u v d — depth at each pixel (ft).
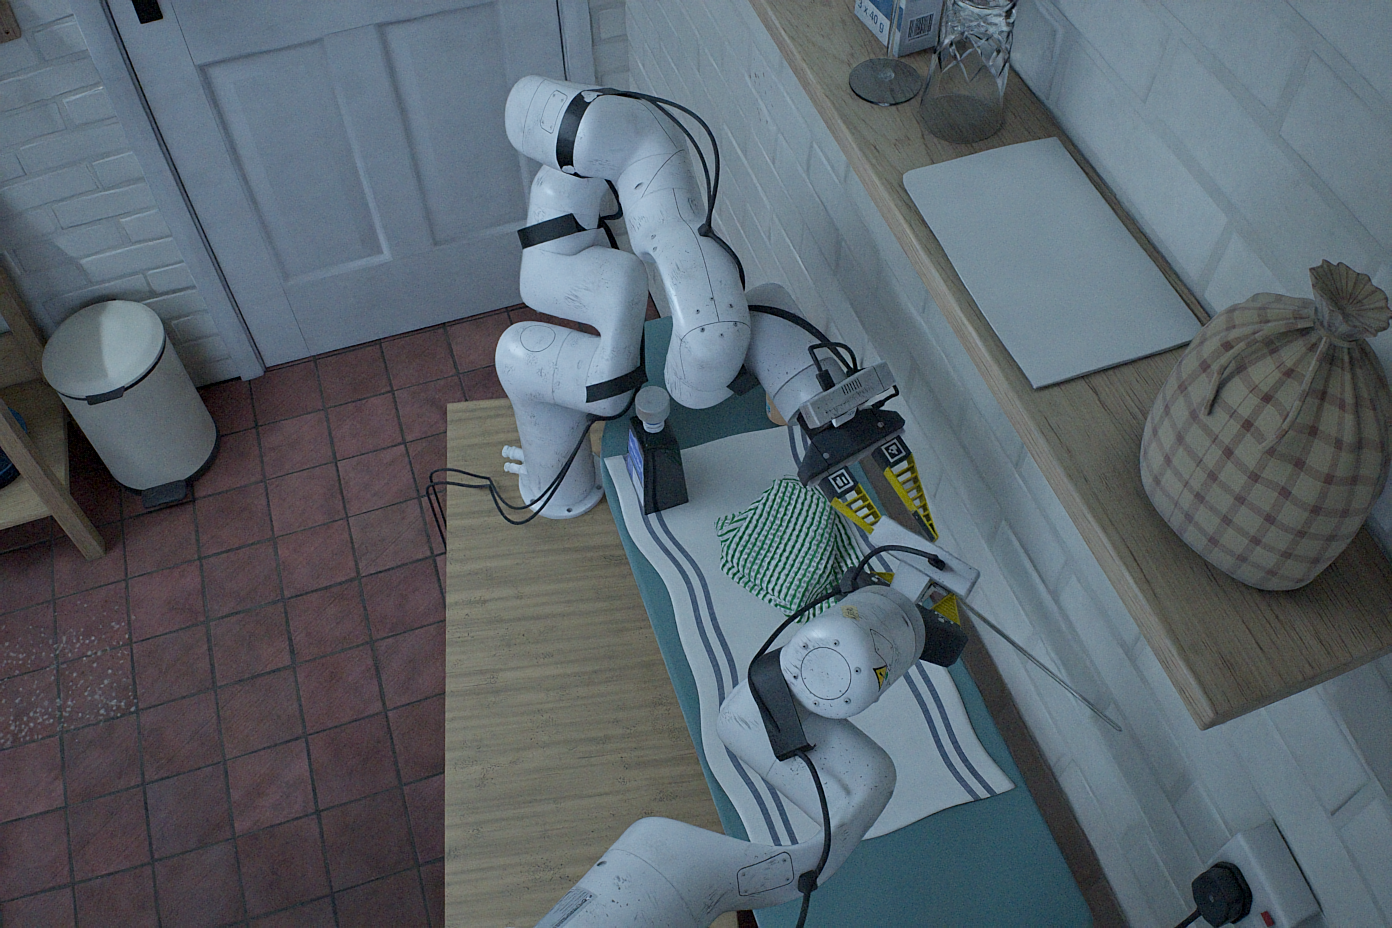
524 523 5.070
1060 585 3.961
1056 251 2.896
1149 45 2.737
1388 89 2.067
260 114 7.470
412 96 7.747
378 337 9.291
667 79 7.161
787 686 2.859
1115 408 2.636
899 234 3.025
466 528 5.448
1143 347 2.716
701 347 3.602
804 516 4.715
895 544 3.180
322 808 7.177
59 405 8.165
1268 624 2.321
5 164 7.079
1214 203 2.684
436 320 9.350
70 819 7.131
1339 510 2.070
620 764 4.786
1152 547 2.428
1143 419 2.617
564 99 3.981
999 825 4.131
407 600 7.989
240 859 6.996
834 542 4.709
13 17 6.320
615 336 4.606
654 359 5.382
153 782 7.280
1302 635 2.305
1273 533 2.170
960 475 4.496
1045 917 3.946
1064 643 4.028
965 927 3.935
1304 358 2.018
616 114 3.945
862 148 3.149
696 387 3.796
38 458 7.370
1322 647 2.288
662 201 3.921
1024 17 3.214
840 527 4.820
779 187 5.664
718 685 4.446
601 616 5.173
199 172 7.632
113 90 6.924
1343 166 2.243
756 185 5.994
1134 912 4.047
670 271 3.677
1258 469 2.108
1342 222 2.305
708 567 4.743
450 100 7.851
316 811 7.168
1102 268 2.863
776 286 3.886
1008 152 3.100
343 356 9.243
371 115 7.730
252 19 6.944
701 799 4.698
